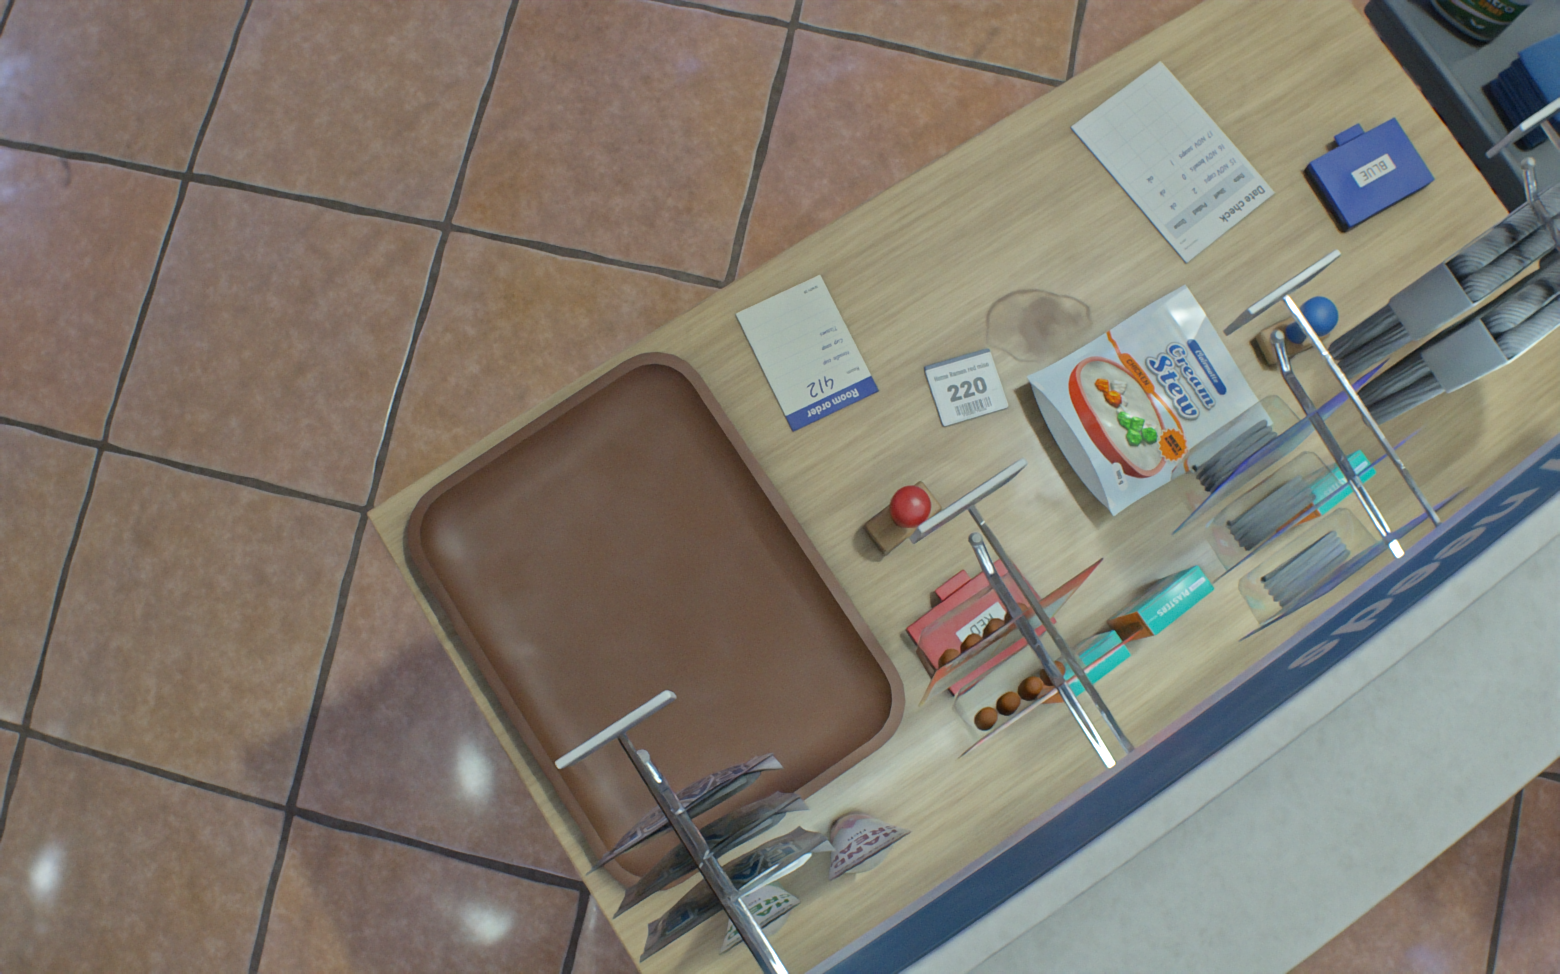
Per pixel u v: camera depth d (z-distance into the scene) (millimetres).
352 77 2036
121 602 1894
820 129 2022
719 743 978
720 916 960
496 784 1855
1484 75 1133
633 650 989
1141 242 1048
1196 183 1055
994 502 1012
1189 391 1010
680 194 2003
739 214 1998
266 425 1940
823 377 1026
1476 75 1133
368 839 1840
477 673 988
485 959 1814
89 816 1841
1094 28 2055
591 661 988
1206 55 1077
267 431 1938
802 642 991
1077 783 977
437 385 1951
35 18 2057
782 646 990
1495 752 515
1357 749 515
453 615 976
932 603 999
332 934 1817
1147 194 1053
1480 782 513
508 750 979
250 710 1869
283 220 1995
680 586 997
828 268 1043
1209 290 1042
